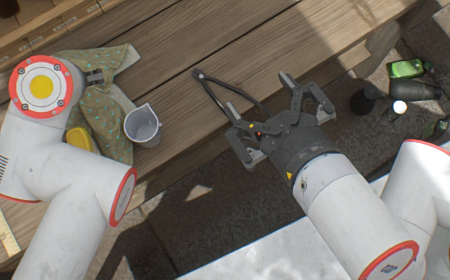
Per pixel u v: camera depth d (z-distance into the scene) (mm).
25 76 663
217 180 1978
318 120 703
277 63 1239
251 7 1289
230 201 1951
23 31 1164
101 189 649
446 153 668
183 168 1746
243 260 1074
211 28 1267
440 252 926
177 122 1184
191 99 1204
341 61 1891
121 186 652
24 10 1254
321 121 706
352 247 548
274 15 1284
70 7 1187
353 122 2067
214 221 1924
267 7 1289
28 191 666
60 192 649
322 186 599
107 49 1203
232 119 736
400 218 641
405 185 658
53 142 685
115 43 1249
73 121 1083
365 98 1917
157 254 1878
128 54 1235
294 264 1073
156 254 1878
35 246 602
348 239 554
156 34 1259
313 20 1279
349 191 586
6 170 658
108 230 1904
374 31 1303
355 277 542
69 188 647
